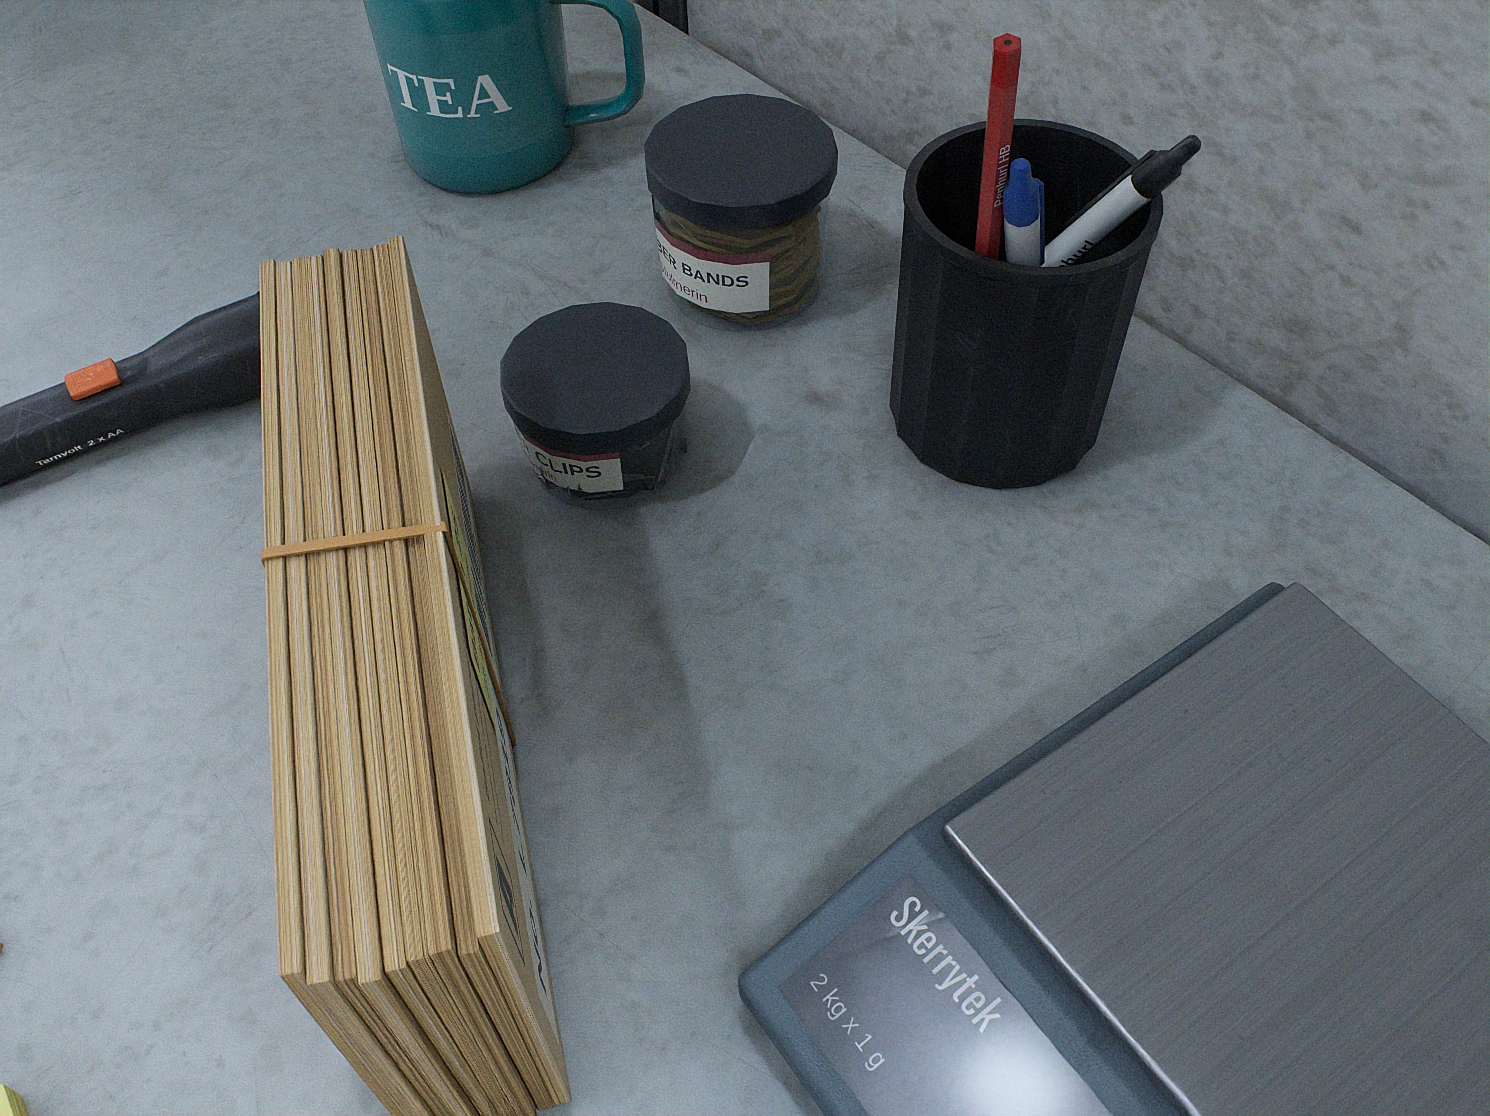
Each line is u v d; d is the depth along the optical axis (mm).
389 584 304
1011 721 409
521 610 439
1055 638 428
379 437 334
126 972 362
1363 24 427
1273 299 518
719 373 508
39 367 517
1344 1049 298
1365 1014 303
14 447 462
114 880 379
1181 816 336
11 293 546
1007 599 438
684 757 403
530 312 531
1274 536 453
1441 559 446
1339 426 525
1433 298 461
